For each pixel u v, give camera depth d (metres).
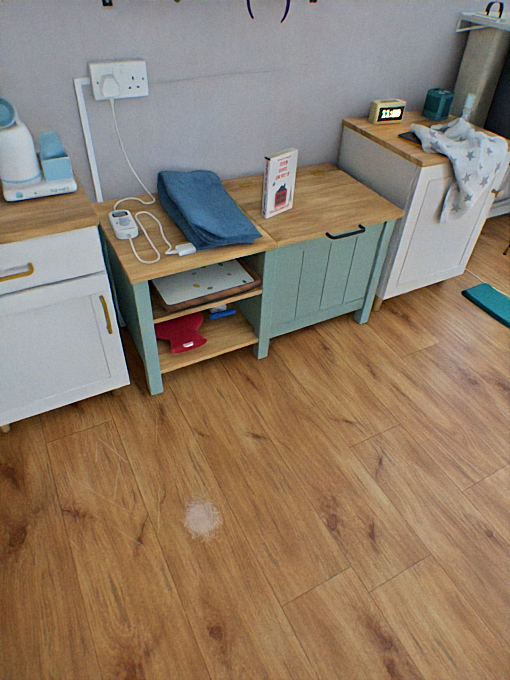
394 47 1.525
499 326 1.769
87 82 1.161
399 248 1.553
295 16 1.311
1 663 0.904
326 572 1.070
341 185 1.539
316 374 1.536
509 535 1.154
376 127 1.542
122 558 1.071
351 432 1.369
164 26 1.173
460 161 1.378
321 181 1.552
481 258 2.130
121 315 1.626
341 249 1.436
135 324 1.349
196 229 1.187
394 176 1.464
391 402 1.462
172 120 1.338
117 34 1.135
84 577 1.035
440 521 1.175
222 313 1.539
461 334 1.723
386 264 1.624
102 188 1.368
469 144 1.399
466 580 1.069
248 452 1.302
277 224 1.320
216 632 0.968
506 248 2.148
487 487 1.253
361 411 1.430
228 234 1.199
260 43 1.314
